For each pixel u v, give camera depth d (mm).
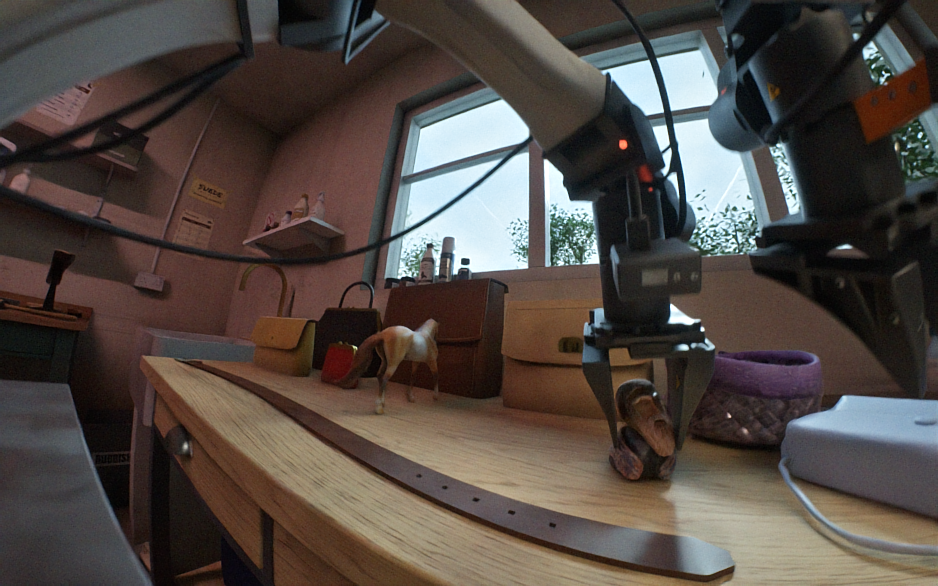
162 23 82
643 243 145
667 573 91
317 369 779
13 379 664
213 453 207
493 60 178
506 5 163
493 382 586
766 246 156
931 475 71
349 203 1229
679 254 126
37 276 786
